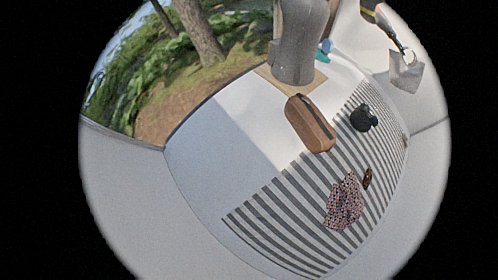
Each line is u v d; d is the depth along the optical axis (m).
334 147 0.401
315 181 0.376
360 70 0.526
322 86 0.475
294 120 0.355
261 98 0.465
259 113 0.448
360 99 0.455
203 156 0.417
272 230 0.338
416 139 0.268
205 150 0.422
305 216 0.345
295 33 0.216
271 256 0.302
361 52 0.435
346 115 0.432
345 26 0.334
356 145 0.397
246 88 0.483
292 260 0.288
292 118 0.360
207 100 0.484
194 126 0.451
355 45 0.428
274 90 0.473
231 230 0.342
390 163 0.355
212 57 1.560
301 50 0.288
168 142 0.442
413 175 0.208
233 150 0.417
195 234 0.264
